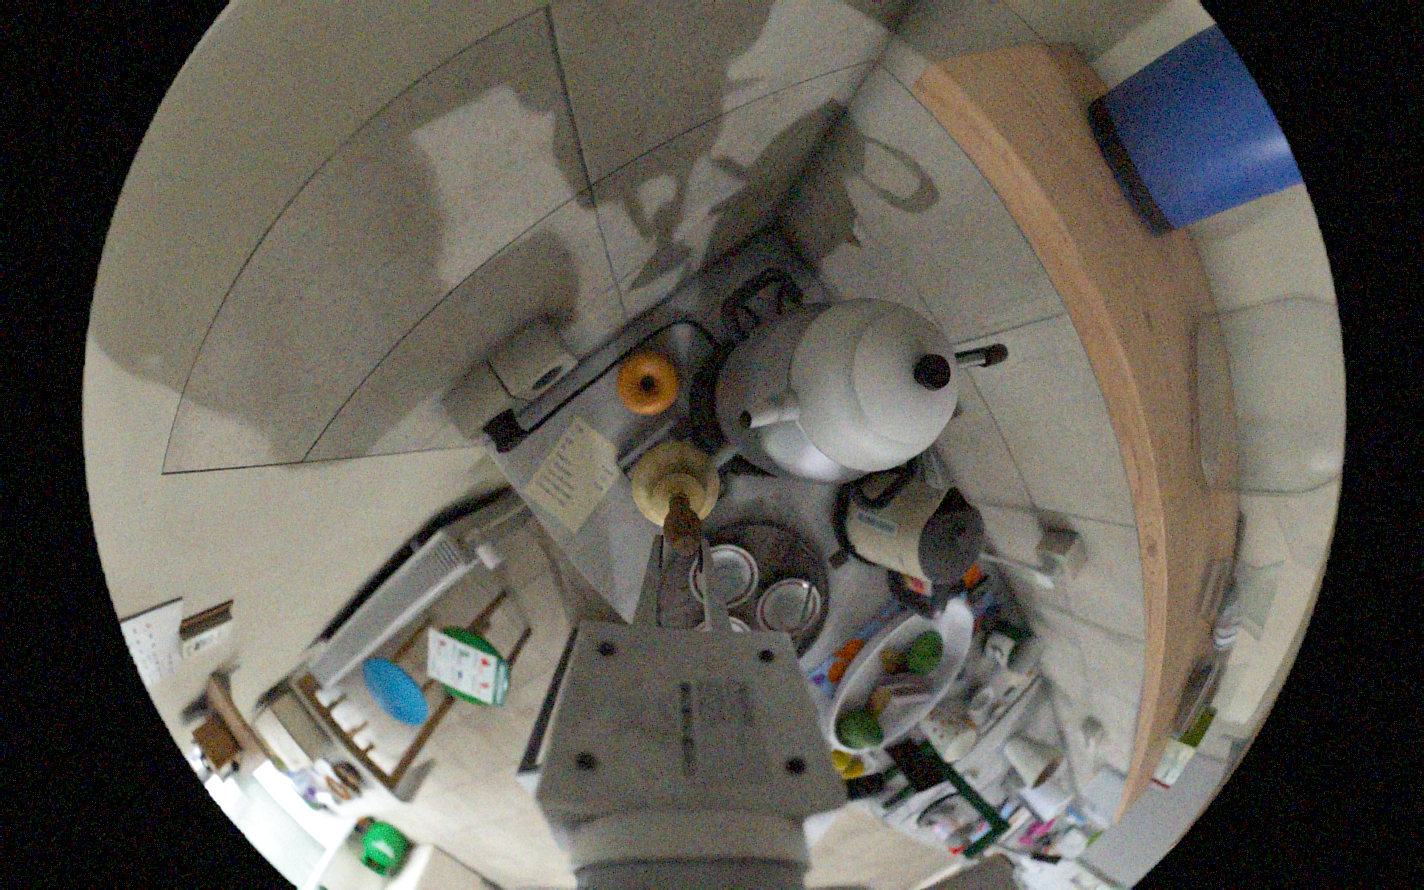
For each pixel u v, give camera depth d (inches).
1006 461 20.50
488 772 52.76
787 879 2.08
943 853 65.73
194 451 3.39
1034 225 4.08
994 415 19.40
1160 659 4.25
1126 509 12.59
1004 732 28.41
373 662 36.44
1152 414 3.86
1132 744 14.25
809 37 8.11
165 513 2.48
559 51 4.85
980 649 27.85
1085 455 14.19
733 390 15.57
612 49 5.51
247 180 2.09
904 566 19.76
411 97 3.64
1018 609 28.33
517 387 14.27
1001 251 12.91
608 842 2.34
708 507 15.33
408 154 4.56
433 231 6.67
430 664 37.99
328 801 18.88
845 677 24.47
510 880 48.92
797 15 6.92
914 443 10.17
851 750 23.23
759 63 8.42
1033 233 4.18
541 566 57.16
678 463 14.38
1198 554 4.38
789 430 13.48
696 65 7.31
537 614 56.65
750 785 3.33
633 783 3.21
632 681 4.86
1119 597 14.72
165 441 2.30
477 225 7.65
